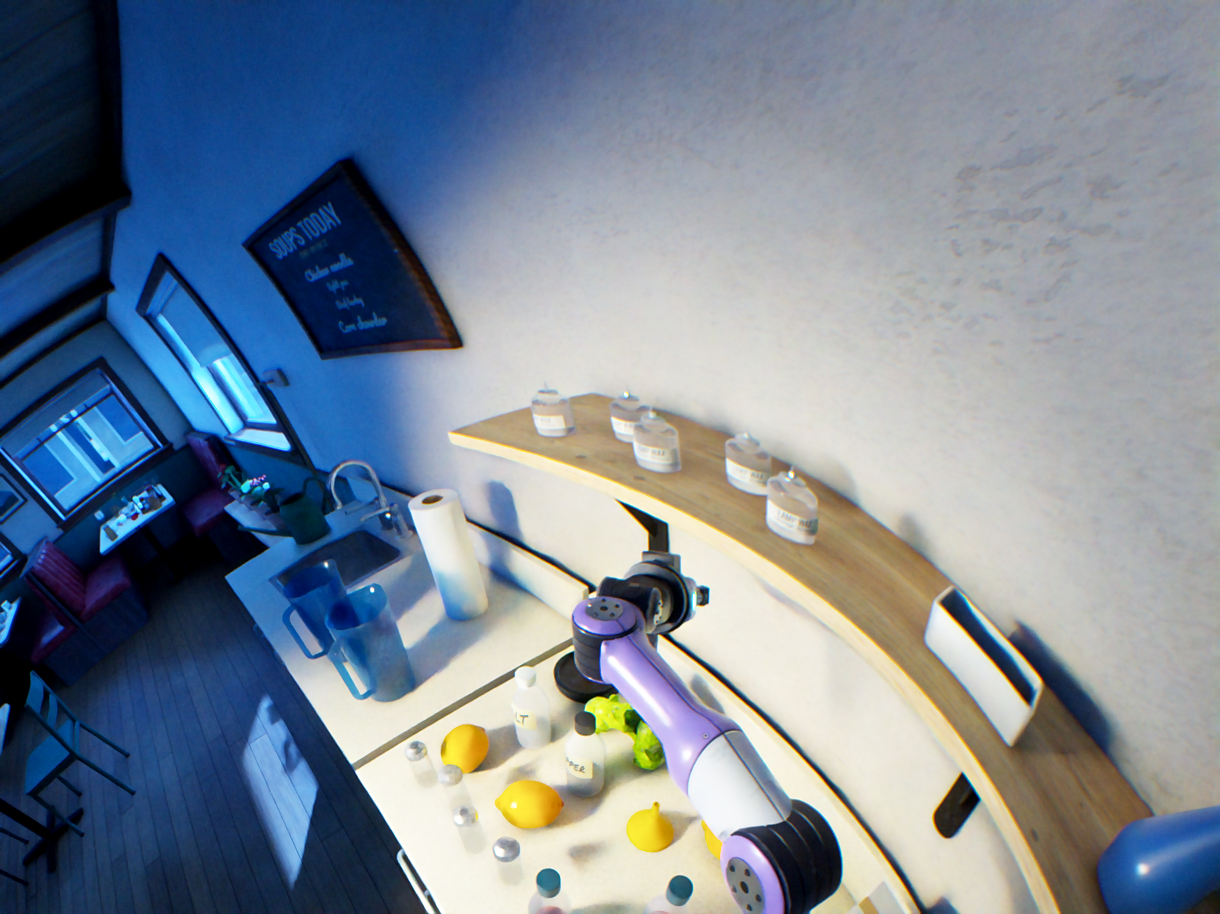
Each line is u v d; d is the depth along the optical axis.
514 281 0.267
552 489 0.673
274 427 1.934
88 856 2.724
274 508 2.056
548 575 0.834
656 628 0.355
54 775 2.447
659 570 0.320
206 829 2.378
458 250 0.247
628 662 0.278
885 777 0.376
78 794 3.015
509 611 0.951
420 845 0.824
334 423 1.184
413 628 1.041
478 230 0.179
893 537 0.156
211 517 3.218
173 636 3.408
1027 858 0.079
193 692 2.932
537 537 0.832
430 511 0.758
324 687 1.074
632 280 0.142
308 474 1.804
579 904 0.682
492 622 0.956
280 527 2.134
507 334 0.400
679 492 0.266
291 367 1.036
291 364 1.016
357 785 2.103
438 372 0.619
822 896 0.202
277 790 2.282
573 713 0.798
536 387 0.477
